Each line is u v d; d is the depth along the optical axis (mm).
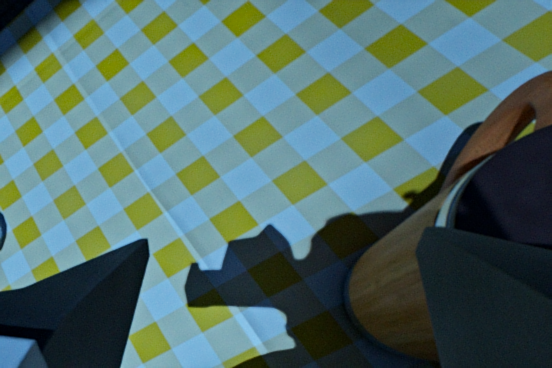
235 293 240
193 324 247
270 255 236
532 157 113
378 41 234
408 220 156
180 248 260
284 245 234
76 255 293
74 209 302
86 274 75
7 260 320
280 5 264
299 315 223
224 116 266
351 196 224
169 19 299
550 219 108
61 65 336
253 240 242
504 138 155
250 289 237
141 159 286
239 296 239
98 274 73
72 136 317
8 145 345
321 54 246
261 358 227
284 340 224
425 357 179
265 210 242
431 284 66
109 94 310
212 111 270
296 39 255
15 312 61
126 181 288
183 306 252
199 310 247
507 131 152
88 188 300
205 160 265
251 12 272
